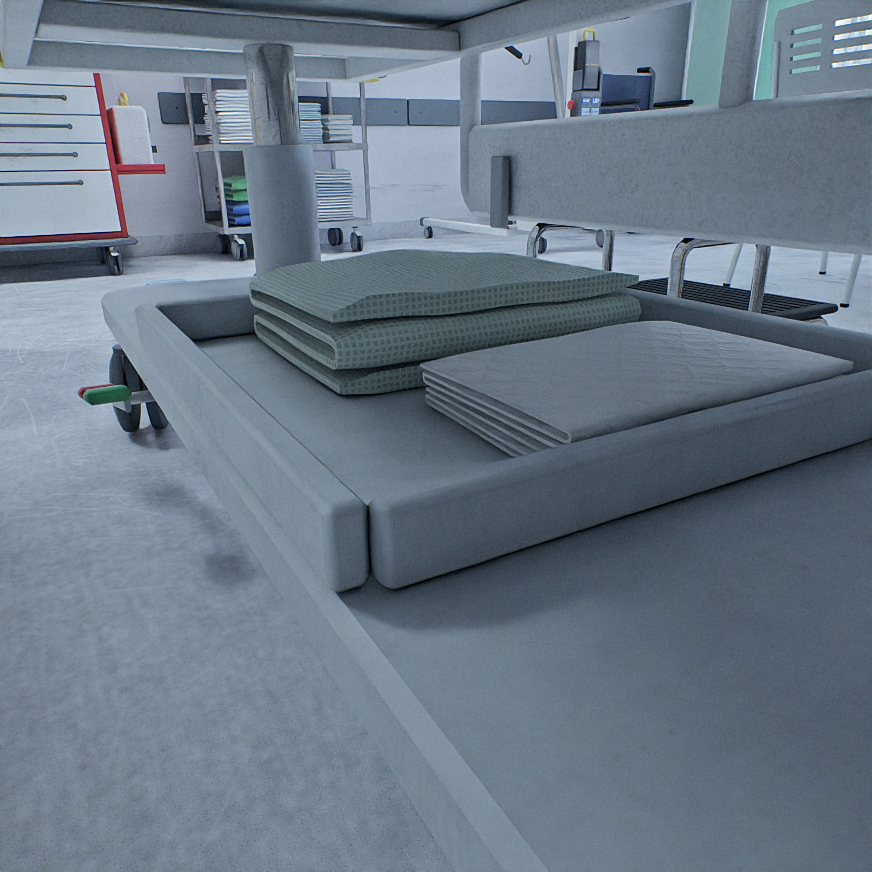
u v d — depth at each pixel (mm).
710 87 4525
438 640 319
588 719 273
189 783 560
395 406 621
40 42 1237
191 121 3540
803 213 753
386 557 344
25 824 530
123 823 528
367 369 654
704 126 837
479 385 536
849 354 624
